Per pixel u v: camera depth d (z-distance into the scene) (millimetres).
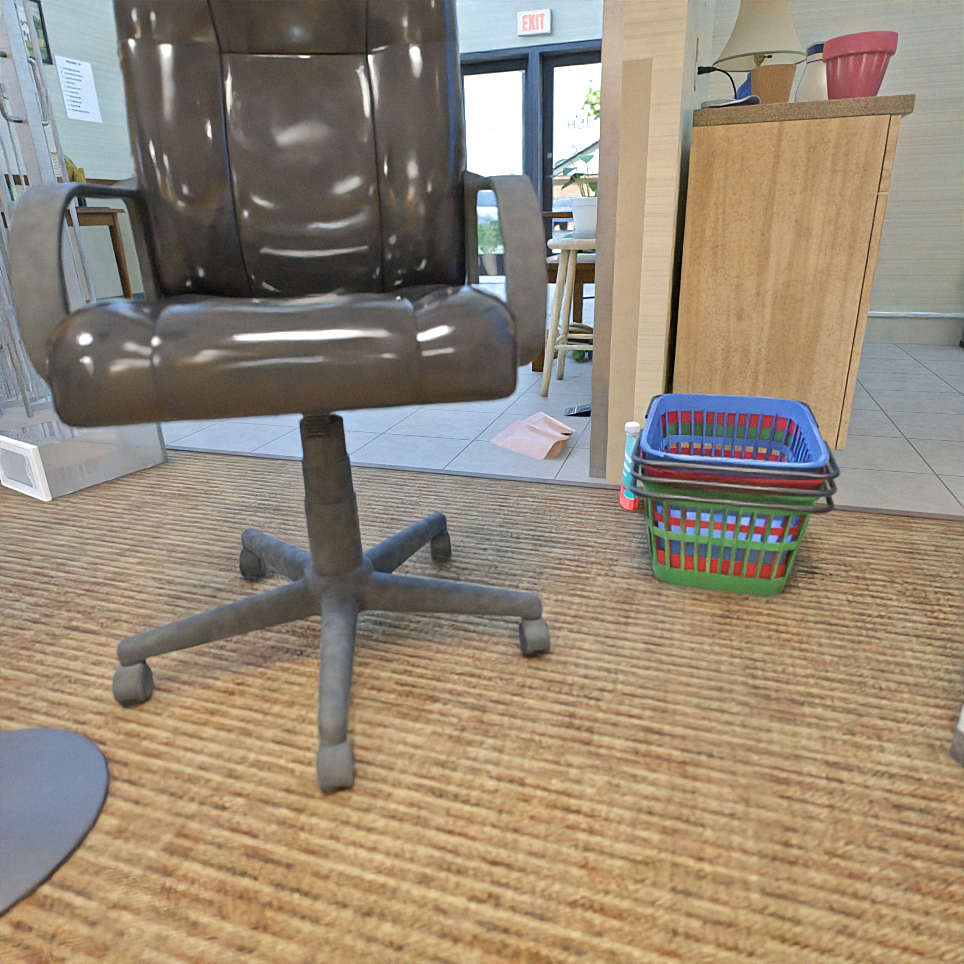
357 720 910
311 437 869
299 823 757
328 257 1089
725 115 1468
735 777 802
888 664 992
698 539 1161
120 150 4759
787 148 1454
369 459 1908
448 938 631
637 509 1536
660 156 1409
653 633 1081
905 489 1604
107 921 655
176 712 935
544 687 964
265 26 1017
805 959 605
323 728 786
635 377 1583
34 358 758
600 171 1481
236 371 673
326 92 1056
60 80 4284
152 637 954
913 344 3283
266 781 815
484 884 681
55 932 647
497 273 7609
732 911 648
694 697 936
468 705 933
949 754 822
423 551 1369
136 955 624
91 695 974
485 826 746
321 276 1103
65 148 4360
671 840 723
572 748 852
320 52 1042
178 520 1546
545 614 1141
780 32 2170
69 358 673
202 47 1008
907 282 3222
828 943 618
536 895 669
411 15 1025
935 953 607
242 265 1074
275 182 1049
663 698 936
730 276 1574
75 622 1156
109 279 4763
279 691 971
